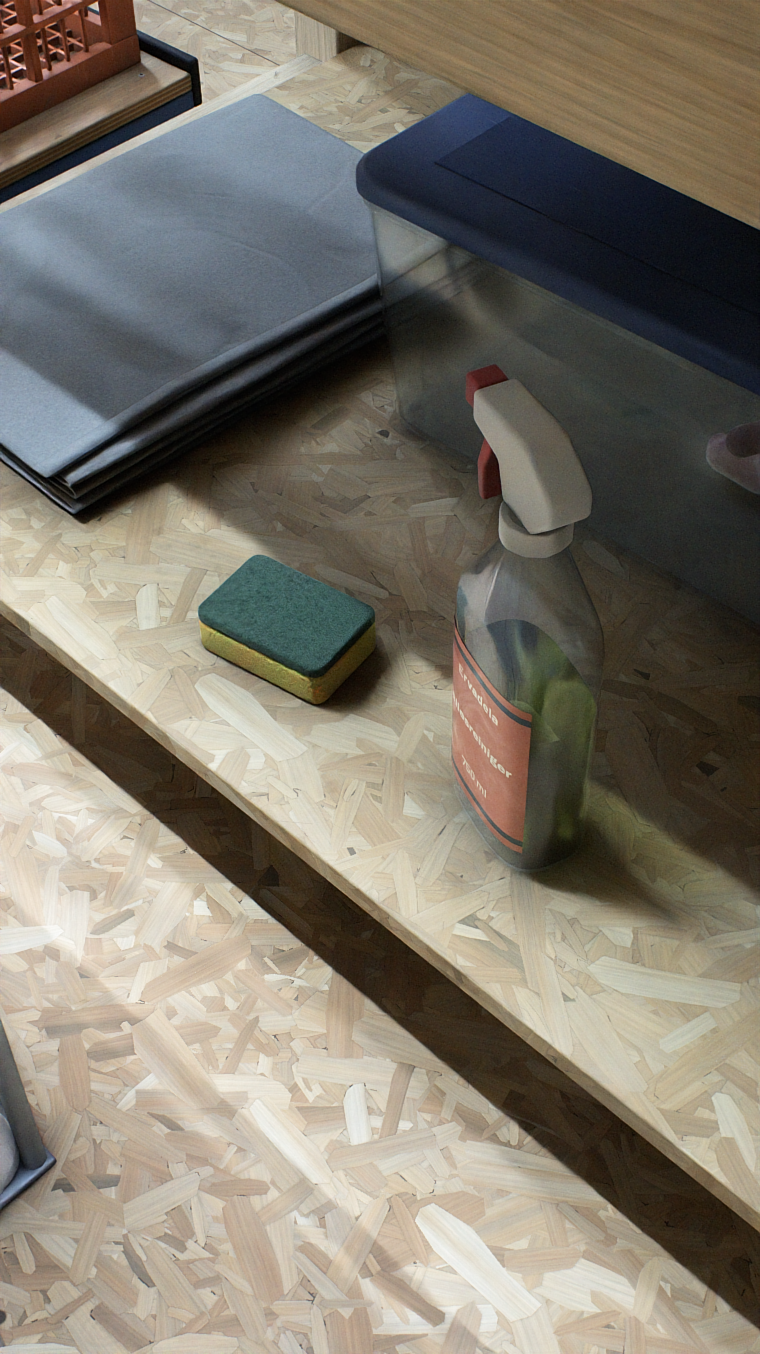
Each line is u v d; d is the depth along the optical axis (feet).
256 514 3.829
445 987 3.909
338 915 4.046
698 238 3.338
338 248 4.317
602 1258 3.475
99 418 3.879
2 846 4.197
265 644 3.414
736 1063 2.890
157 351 4.038
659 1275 3.449
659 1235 3.506
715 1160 2.772
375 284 4.207
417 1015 3.861
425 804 3.271
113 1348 3.367
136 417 3.873
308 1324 3.393
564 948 3.049
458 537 3.769
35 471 3.875
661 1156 3.622
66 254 4.314
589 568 3.697
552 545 2.678
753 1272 3.451
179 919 4.045
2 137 5.345
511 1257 3.479
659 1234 3.507
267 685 3.483
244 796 3.294
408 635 3.571
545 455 2.564
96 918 4.050
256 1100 3.724
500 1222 3.530
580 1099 3.714
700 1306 3.406
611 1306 3.408
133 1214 3.553
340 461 3.947
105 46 5.522
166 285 4.216
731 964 3.021
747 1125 2.813
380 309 4.181
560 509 2.566
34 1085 3.757
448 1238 3.508
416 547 3.750
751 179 1.661
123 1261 3.486
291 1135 3.668
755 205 1.675
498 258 3.369
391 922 3.119
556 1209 3.547
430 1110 3.702
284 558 3.733
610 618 3.596
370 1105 3.712
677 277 3.258
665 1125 2.815
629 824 3.232
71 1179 3.607
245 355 4.023
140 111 5.512
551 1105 3.706
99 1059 3.798
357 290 4.191
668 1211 3.540
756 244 3.322
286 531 3.790
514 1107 3.704
